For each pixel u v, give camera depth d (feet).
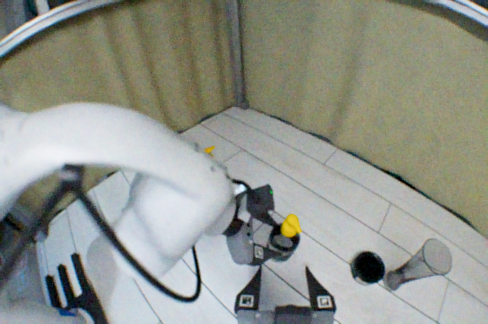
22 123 0.200
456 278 1.198
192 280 1.390
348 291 1.299
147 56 1.853
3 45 0.522
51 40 0.965
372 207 1.830
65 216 1.738
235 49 2.503
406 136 1.778
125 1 1.283
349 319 1.151
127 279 1.349
